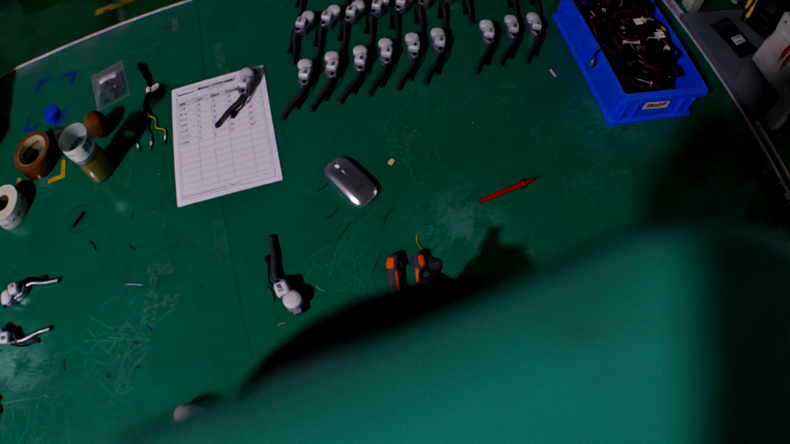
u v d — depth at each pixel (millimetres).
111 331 865
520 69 1090
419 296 153
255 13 1168
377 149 1008
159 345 857
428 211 956
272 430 64
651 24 973
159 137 1029
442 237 936
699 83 967
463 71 1086
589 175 985
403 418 63
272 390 71
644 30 957
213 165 997
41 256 923
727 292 69
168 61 1115
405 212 955
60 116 809
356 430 63
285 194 972
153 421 73
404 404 64
